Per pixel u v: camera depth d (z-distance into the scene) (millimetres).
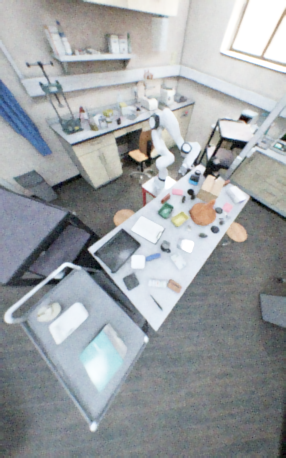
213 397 1167
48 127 1574
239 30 1803
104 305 731
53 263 971
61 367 595
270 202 2311
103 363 534
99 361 536
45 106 1439
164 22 1733
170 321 1414
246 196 1405
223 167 1881
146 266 913
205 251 1022
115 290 1074
